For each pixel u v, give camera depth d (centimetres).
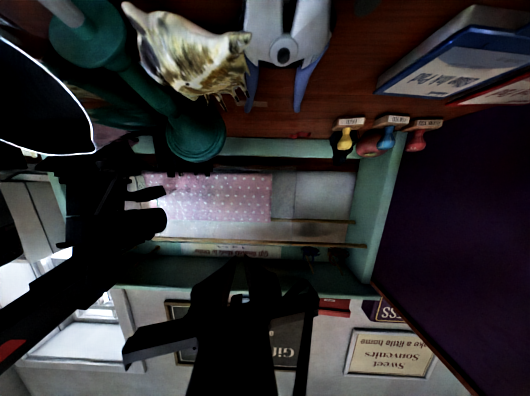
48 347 80.1
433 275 27.8
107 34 7.2
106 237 20.3
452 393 75.2
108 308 84.4
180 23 7.2
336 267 43.4
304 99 17.2
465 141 23.8
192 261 44.5
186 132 15.8
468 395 75.3
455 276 24.6
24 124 8.9
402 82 11.4
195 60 8.0
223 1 7.4
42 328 14.7
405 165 34.1
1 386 76.5
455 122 25.2
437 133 27.8
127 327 67.2
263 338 8.2
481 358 21.4
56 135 10.0
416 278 30.9
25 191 46.6
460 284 23.9
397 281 35.3
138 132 12.6
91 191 17.8
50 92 10.4
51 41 7.2
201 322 10.1
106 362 75.6
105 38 7.2
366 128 27.5
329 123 25.2
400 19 8.1
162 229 26.1
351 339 66.4
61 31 7.2
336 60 11.1
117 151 19.4
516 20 7.5
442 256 26.5
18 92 8.9
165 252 46.6
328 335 67.4
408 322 31.6
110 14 7.3
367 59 10.9
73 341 83.1
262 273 12.4
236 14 8.0
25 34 6.7
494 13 7.4
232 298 9.9
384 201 31.4
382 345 67.0
